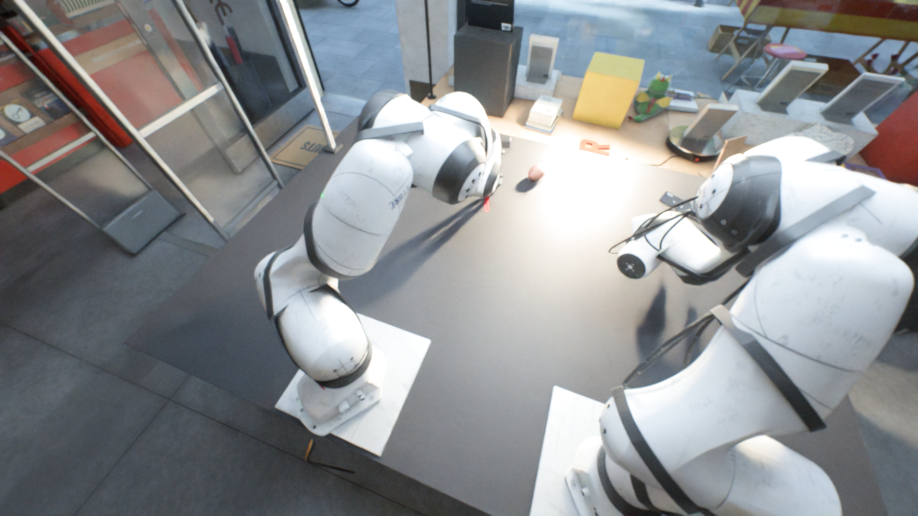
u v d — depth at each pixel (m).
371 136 0.453
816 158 0.389
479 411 0.766
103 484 1.309
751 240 0.356
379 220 0.442
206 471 1.336
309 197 1.200
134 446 1.389
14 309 1.775
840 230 0.327
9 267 1.941
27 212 2.214
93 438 1.406
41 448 1.383
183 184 1.089
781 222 0.342
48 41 0.733
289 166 2.510
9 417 1.454
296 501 1.279
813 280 0.302
